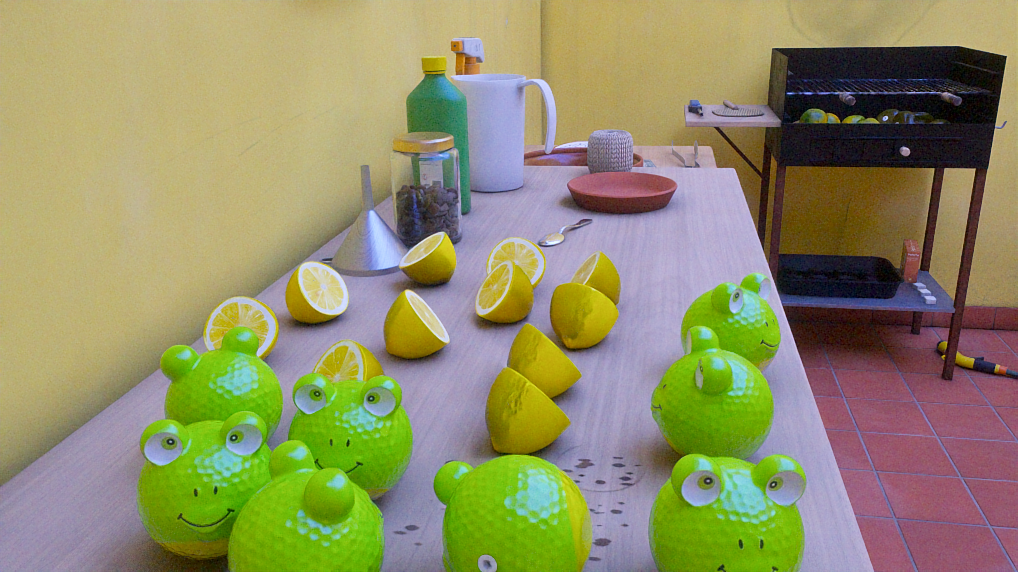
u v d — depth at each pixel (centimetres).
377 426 48.3
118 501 52.2
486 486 39.9
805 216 290.0
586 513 40.8
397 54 135.3
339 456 47.3
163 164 73.3
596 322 70.9
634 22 279.0
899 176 280.1
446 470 43.2
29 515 51.0
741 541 38.0
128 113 68.3
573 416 61.2
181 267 76.6
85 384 64.3
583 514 40.4
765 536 38.2
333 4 108.9
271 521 38.5
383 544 41.3
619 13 278.9
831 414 235.8
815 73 268.2
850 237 289.6
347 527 39.1
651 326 77.0
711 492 39.4
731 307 62.2
